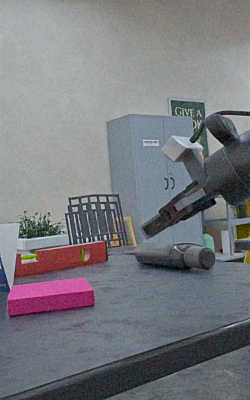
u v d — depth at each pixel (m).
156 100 5.698
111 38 5.365
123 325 0.570
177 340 0.492
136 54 5.562
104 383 0.431
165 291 0.756
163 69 5.795
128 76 5.473
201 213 5.822
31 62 4.765
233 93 6.519
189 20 6.109
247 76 6.716
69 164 4.947
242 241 1.451
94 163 5.128
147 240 4.913
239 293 0.694
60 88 4.940
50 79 4.879
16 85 4.655
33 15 4.811
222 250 5.686
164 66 5.808
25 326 0.606
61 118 4.925
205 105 6.157
